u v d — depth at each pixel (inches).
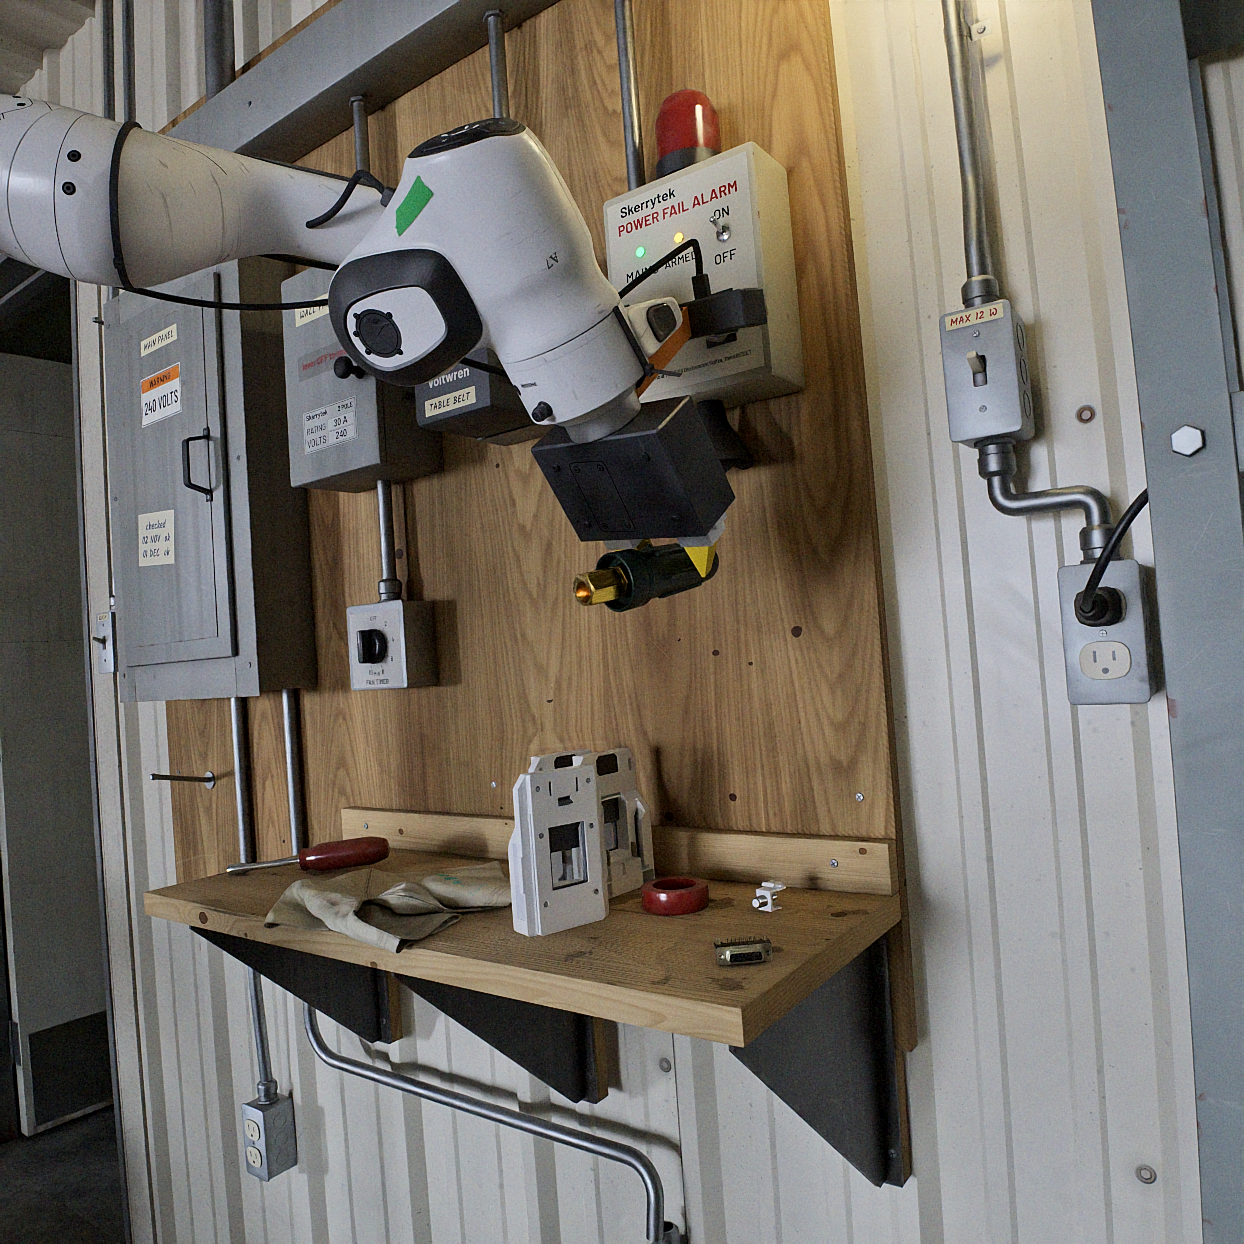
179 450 49.88
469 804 43.04
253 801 53.33
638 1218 39.37
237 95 48.63
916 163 31.86
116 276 24.33
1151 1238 27.98
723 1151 37.01
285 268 49.95
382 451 40.67
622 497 25.40
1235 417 12.92
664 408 24.02
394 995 46.90
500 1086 44.20
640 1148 39.24
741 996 22.86
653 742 36.99
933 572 31.90
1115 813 28.62
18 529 94.36
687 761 36.07
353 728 47.90
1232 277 26.45
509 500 41.35
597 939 28.35
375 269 21.99
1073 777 29.21
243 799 52.87
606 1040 40.41
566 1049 38.27
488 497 42.09
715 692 35.30
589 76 38.47
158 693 52.35
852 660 32.10
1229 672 12.95
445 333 22.22
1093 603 24.36
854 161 33.24
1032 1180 30.08
